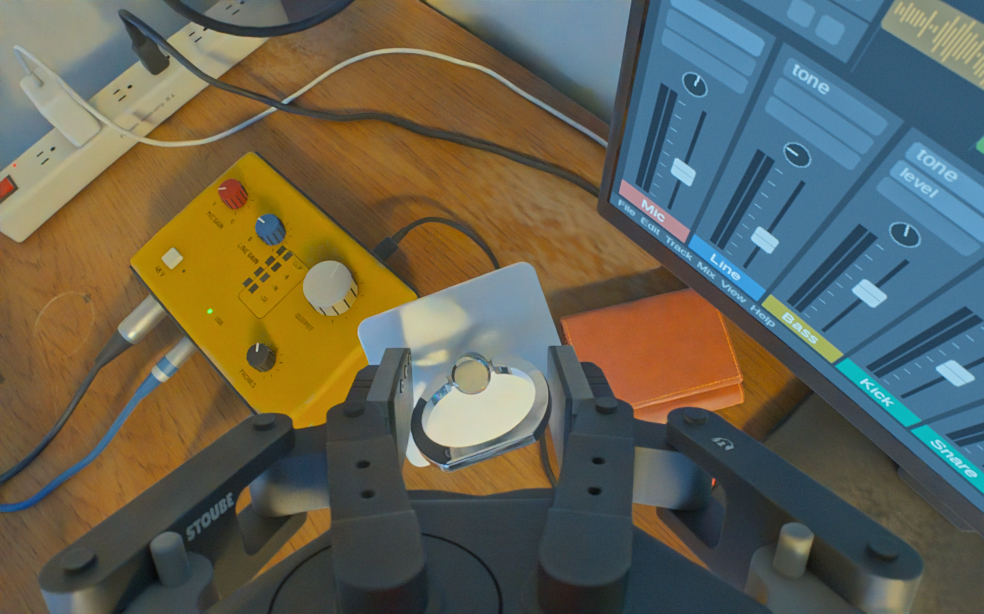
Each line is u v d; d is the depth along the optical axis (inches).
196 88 20.91
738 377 15.51
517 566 3.40
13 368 17.80
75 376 17.53
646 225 11.66
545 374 7.29
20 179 18.74
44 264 19.15
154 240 16.64
